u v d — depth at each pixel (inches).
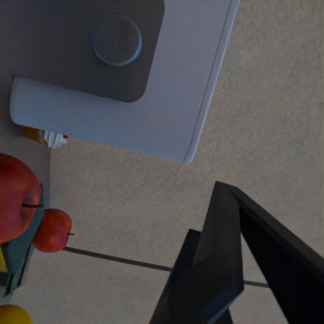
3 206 7.11
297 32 12.90
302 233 20.64
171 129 5.20
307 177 17.68
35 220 12.90
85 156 17.51
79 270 24.50
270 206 19.21
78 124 5.13
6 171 7.37
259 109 15.24
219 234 2.66
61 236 16.11
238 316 28.05
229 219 3.17
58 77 4.49
